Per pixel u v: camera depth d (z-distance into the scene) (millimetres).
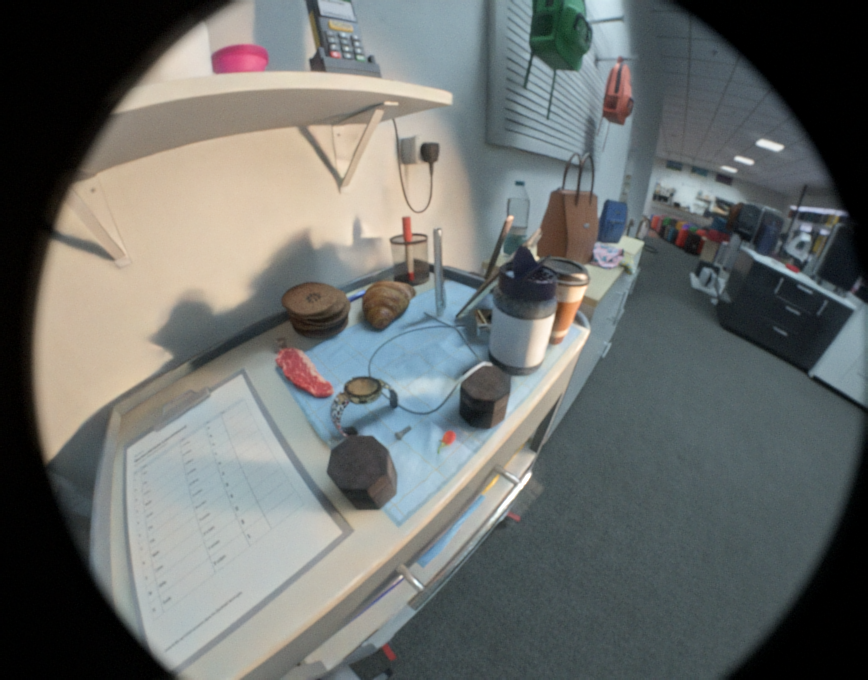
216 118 179
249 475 215
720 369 1667
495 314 303
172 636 88
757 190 6455
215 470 212
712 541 754
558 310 339
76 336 191
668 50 1565
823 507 654
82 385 211
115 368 255
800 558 535
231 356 372
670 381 1580
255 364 355
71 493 169
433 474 234
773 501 796
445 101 303
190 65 117
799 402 1292
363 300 430
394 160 506
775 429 1142
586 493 1041
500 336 308
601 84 946
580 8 347
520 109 653
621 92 790
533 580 781
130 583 104
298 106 230
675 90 2487
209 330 378
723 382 1545
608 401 1465
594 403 1458
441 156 589
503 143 681
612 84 789
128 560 118
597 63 823
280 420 276
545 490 1071
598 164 1338
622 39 942
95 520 120
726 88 1763
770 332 1754
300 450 248
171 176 228
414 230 649
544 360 360
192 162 242
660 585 679
